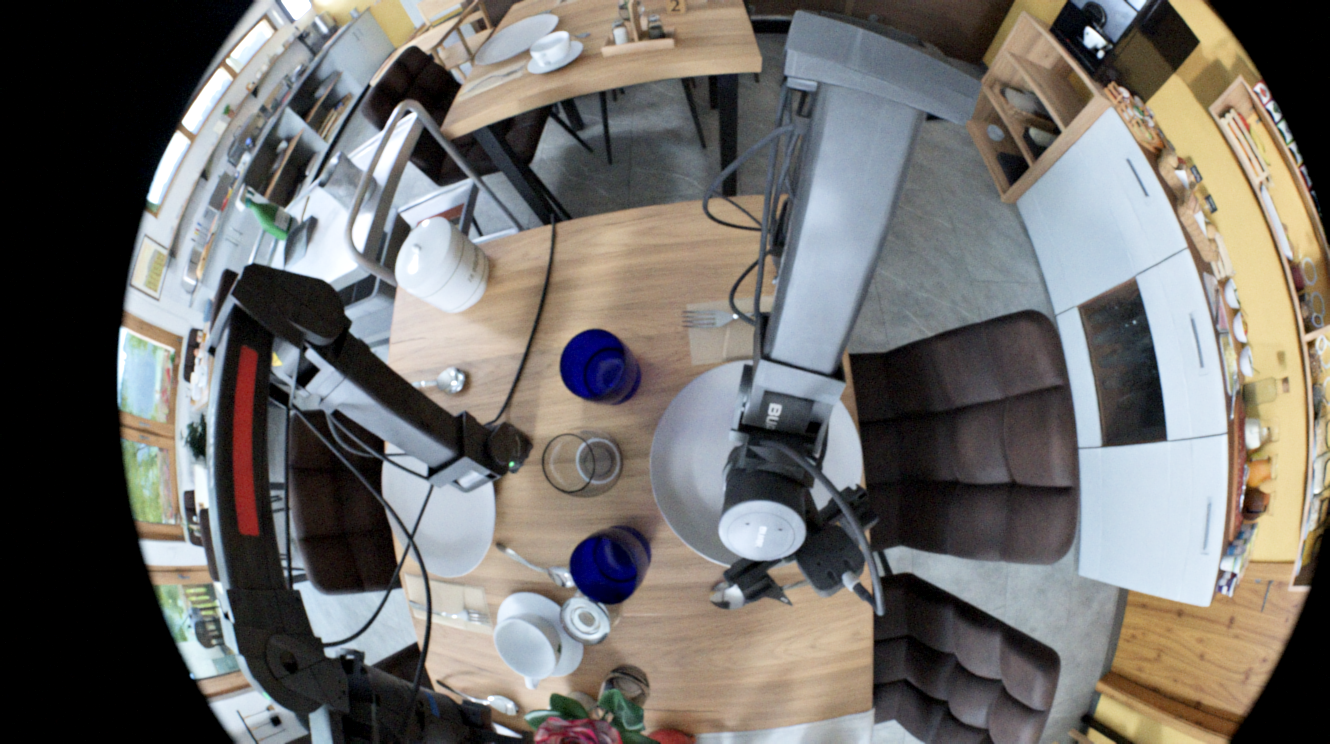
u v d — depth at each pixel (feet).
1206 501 1.555
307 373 0.604
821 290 0.686
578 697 1.332
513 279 1.772
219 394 0.222
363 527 1.643
